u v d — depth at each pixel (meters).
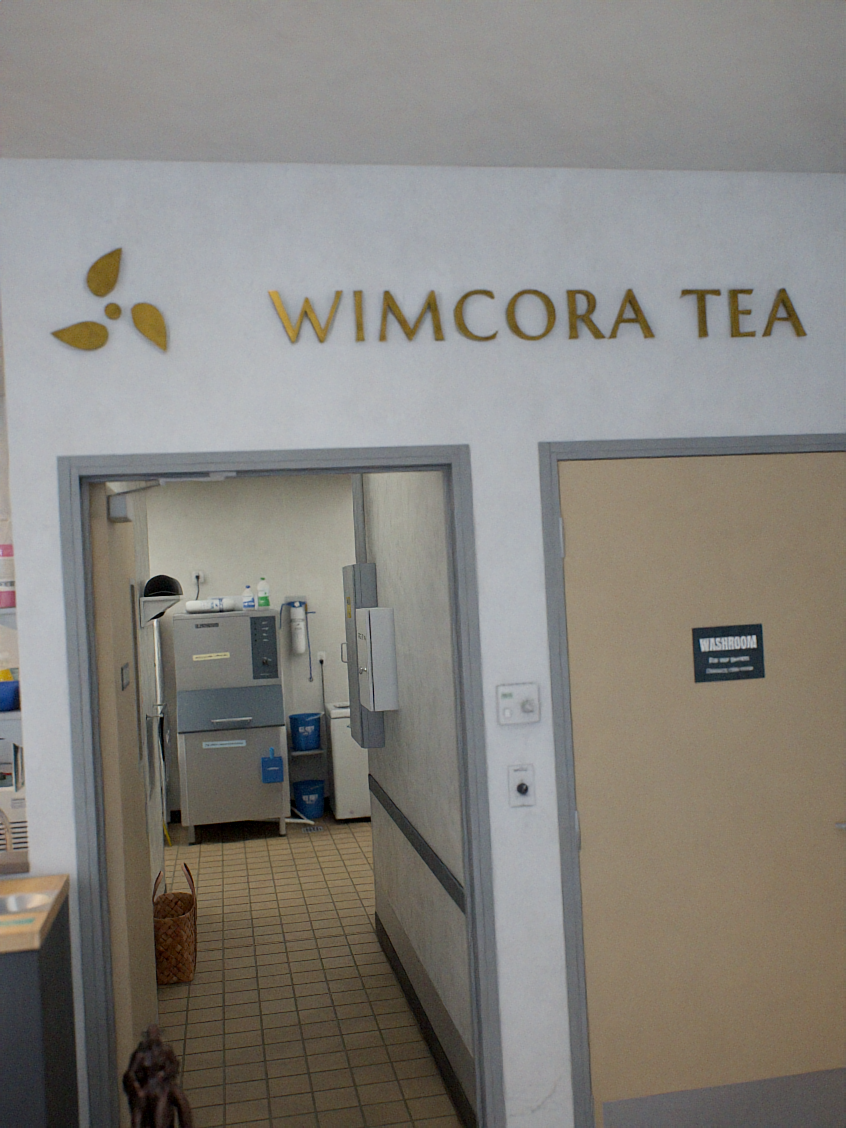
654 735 3.140
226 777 7.734
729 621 3.189
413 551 4.009
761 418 3.223
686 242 3.190
